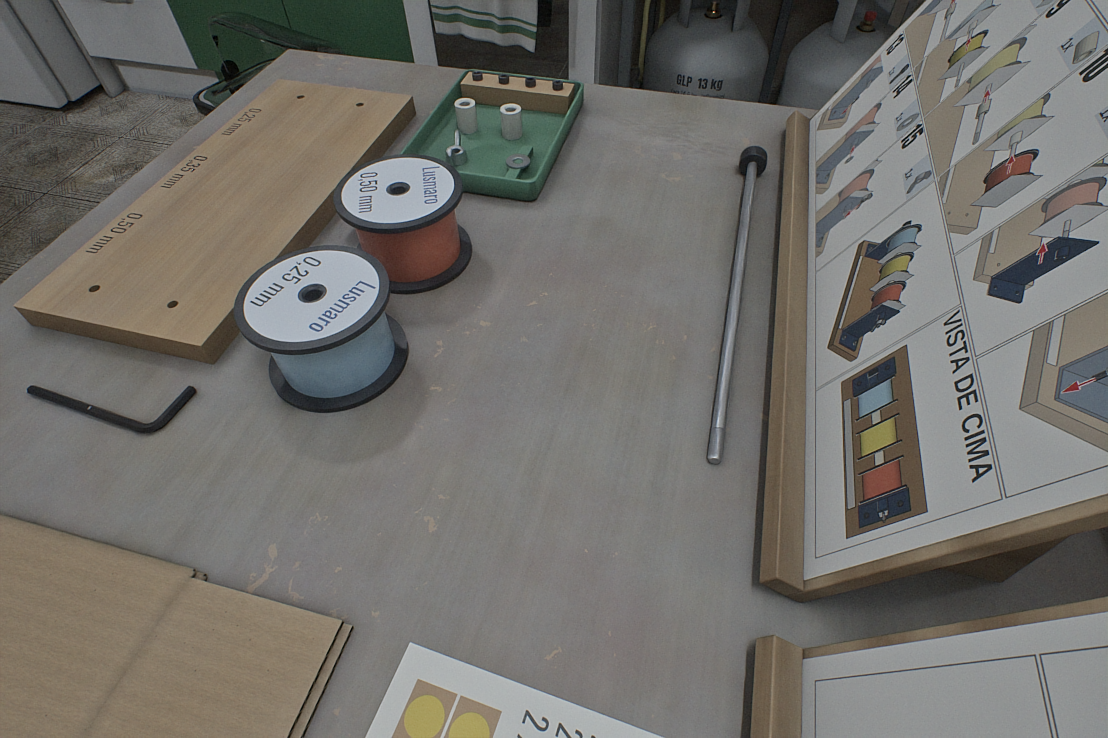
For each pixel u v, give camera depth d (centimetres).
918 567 23.9
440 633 28.4
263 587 29.8
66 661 27.1
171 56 206.0
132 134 209.9
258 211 46.0
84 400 37.2
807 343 37.4
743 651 27.8
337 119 54.5
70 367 38.8
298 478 33.6
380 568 30.4
